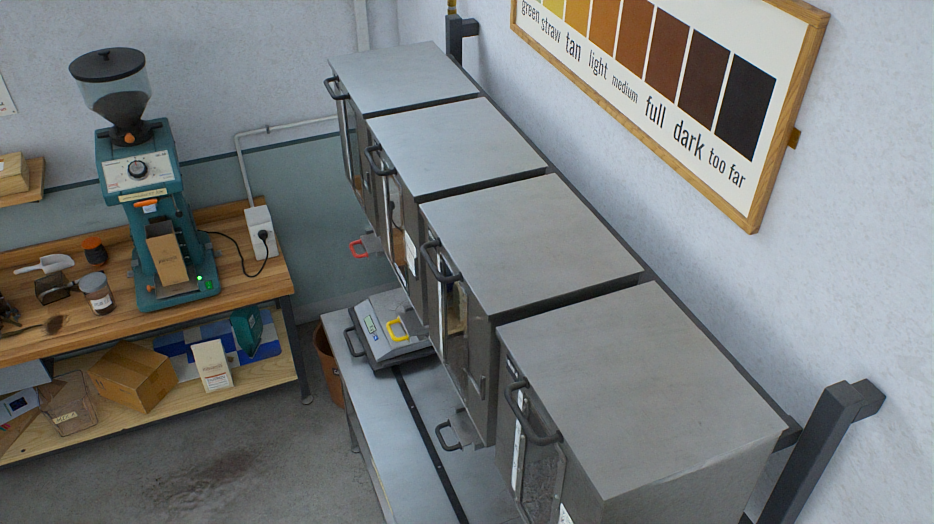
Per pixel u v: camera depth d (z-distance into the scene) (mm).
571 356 1142
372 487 2940
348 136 2028
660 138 1390
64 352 2602
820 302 1120
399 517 1983
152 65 2609
